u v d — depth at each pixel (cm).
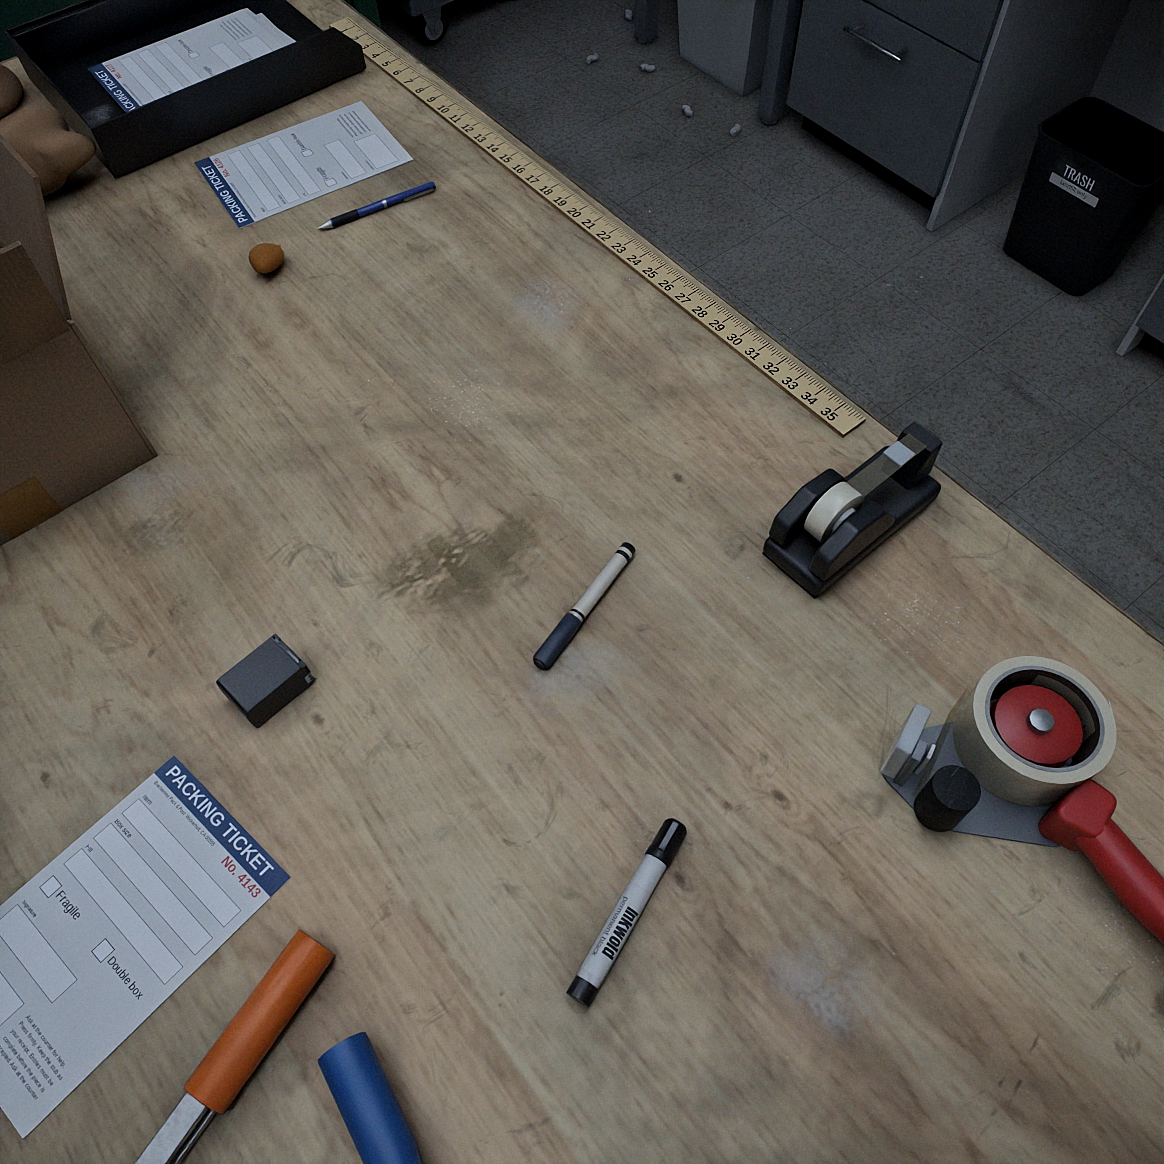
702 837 69.7
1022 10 196.4
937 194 229.1
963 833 69.4
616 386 92.8
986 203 243.4
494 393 92.7
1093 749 67.6
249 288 101.2
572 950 65.8
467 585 81.4
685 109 264.5
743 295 227.8
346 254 103.7
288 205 108.0
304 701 76.0
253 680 73.7
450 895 67.9
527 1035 63.1
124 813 71.4
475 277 101.3
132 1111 61.3
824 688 75.7
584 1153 59.5
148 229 106.5
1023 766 66.7
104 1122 61.0
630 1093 61.2
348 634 79.1
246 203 108.4
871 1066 61.7
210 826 70.8
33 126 104.0
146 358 96.1
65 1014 64.2
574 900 67.5
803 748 73.1
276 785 72.4
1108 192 202.3
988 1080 61.1
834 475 78.8
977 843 69.0
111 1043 63.3
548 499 85.9
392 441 89.8
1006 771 67.4
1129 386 210.3
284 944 66.4
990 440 203.2
